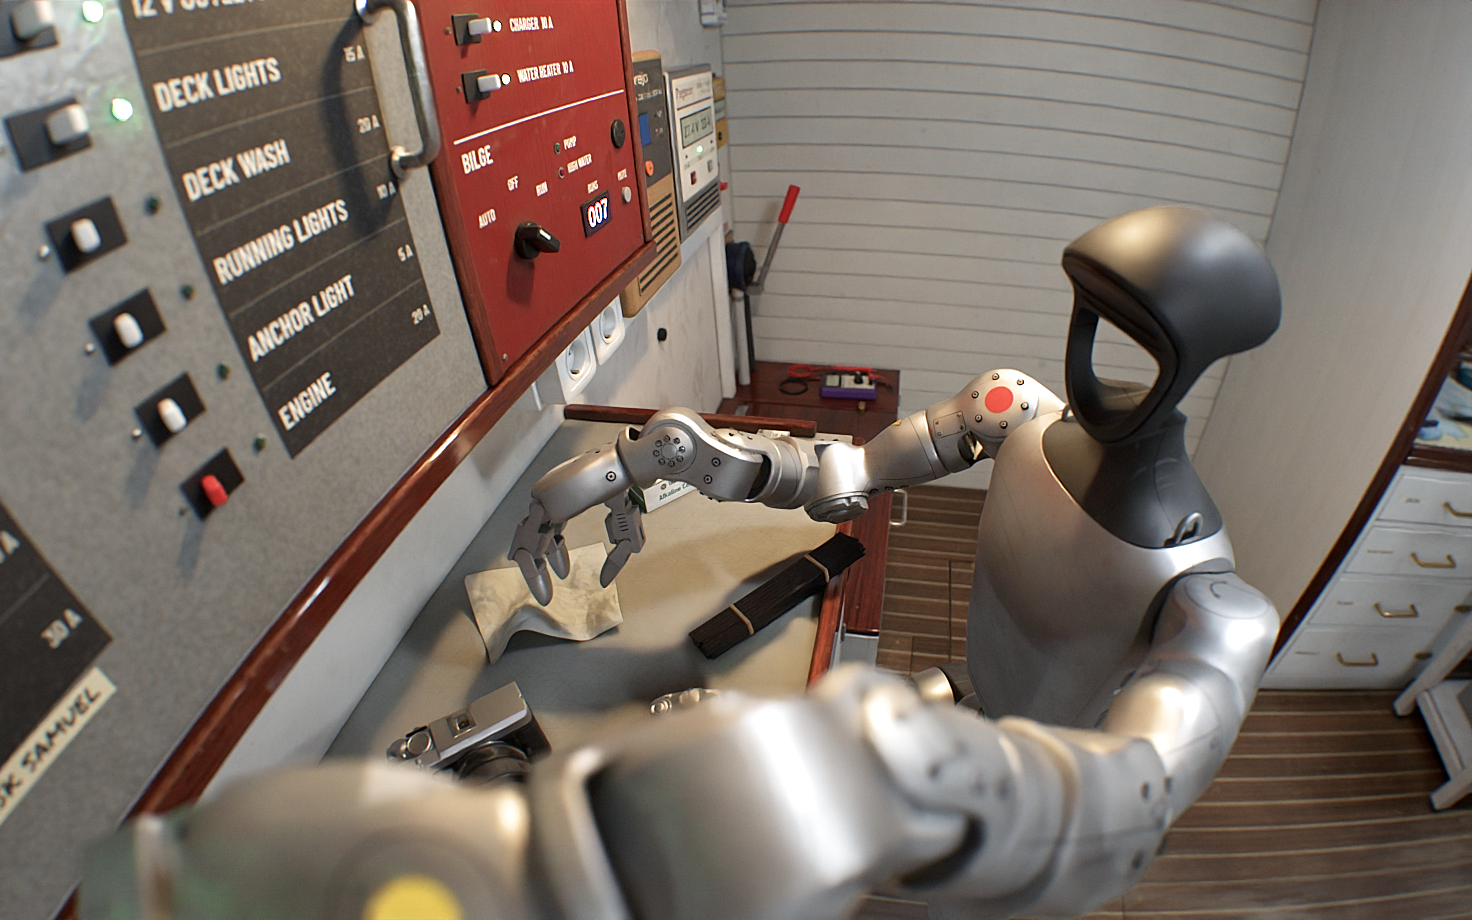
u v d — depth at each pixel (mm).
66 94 149
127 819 190
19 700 151
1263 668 284
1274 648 1280
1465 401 1061
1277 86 1193
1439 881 870
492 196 451
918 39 1375
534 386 651
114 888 92
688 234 1124
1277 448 1373
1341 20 971
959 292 1753
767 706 123
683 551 714
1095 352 1758
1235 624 297
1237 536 1542
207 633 245
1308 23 1078
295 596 307
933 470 579
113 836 99
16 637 152
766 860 101
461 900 96
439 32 354
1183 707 253
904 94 1465
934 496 2131
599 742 124
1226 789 1195
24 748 149
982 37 1336
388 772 113
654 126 884
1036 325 1755
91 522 187
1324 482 1161
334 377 324
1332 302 1142
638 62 797
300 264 288
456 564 707
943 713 162
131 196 188
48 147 147
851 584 1250
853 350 1938
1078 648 407
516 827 109
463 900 96
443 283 411
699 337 1578
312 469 314
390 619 599
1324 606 1171
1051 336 1764
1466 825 944
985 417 534
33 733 154
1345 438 1092
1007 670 507
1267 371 1437
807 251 1780
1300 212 1251
